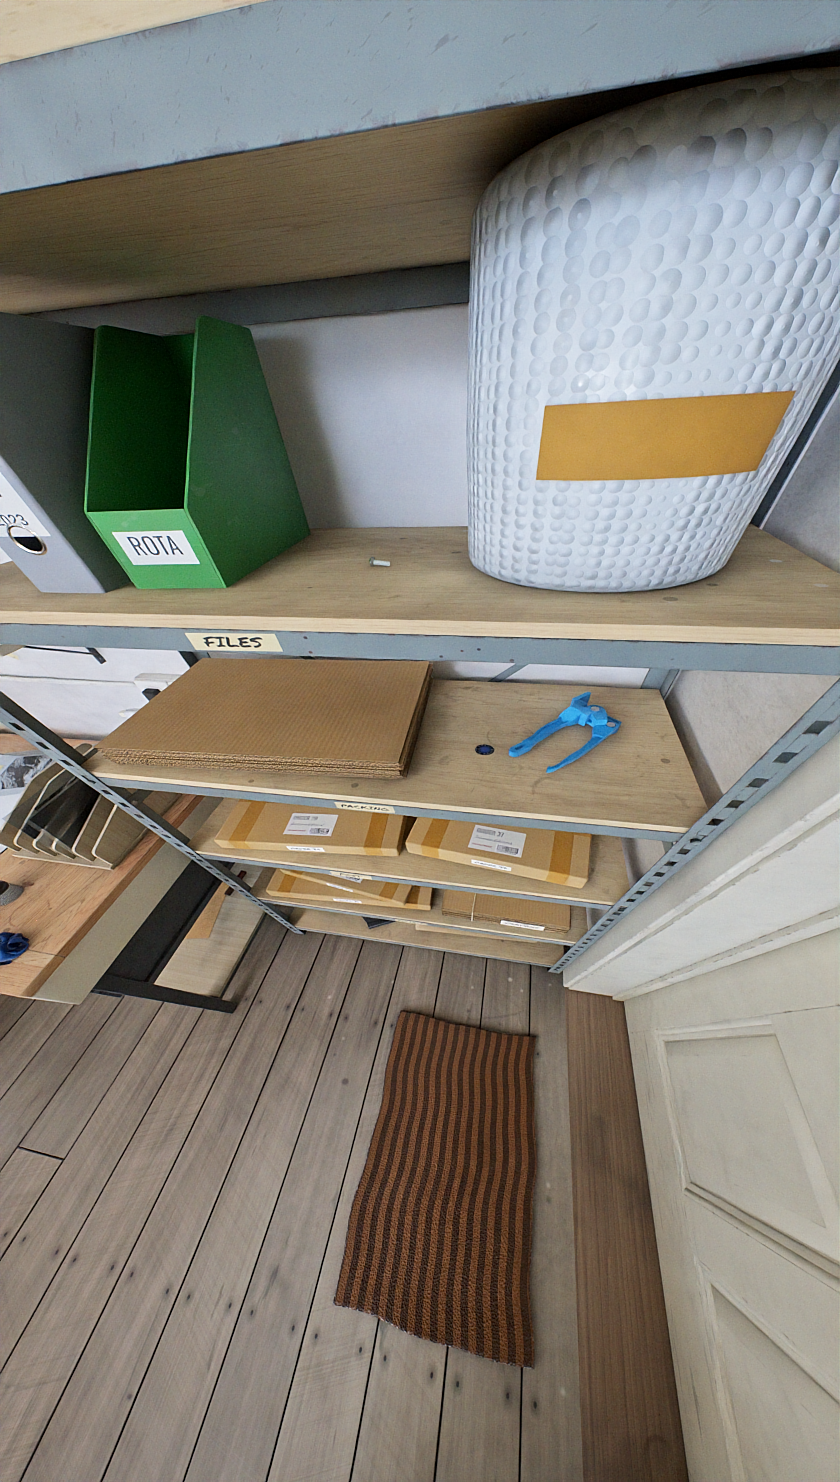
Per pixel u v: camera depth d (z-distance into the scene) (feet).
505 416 0.931
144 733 2.095
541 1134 3.538
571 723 2.240
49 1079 4.003
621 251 0.670
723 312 0.697
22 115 0.529
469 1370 2.685
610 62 0.443
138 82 0.497
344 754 1.892
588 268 0.699
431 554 1.550
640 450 0.855
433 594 1.211
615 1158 3.397
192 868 3.561
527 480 0.988
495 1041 4.049
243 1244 3.142
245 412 1.380
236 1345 2.799
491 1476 2.416
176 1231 3.208
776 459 0.943
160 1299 2.962
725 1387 2.210
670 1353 2.693
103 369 1.213
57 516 1.199
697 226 0.631
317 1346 2.782
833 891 1.610
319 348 1.550
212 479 1.246
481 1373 2.675
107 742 2.051
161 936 3.305
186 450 1.549
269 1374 2.708
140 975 3.143
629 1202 3.207
